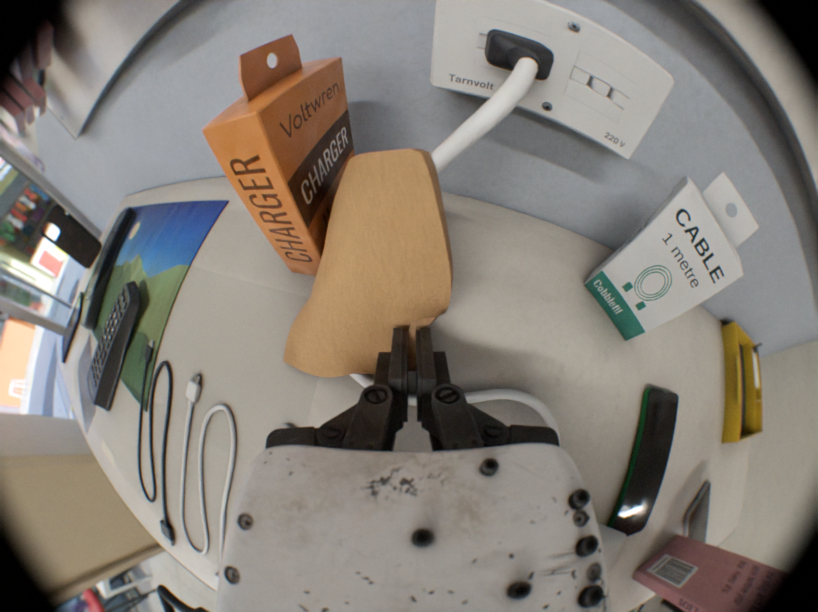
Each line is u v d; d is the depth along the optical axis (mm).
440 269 98
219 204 199
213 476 113
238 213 195
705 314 171
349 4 58
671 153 76
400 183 79
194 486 106
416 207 81
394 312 128
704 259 63
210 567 69
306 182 104
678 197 65
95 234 548
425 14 65
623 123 67
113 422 104
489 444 75
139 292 162
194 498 101
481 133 56
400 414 96
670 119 55
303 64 79
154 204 215
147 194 234
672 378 143
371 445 71
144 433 112
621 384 145
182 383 137
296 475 52
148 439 111
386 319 132
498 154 157
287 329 157
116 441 96
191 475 109
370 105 140
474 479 52
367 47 93
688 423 121
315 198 118
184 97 102
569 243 189
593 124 79
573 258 184
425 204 78
